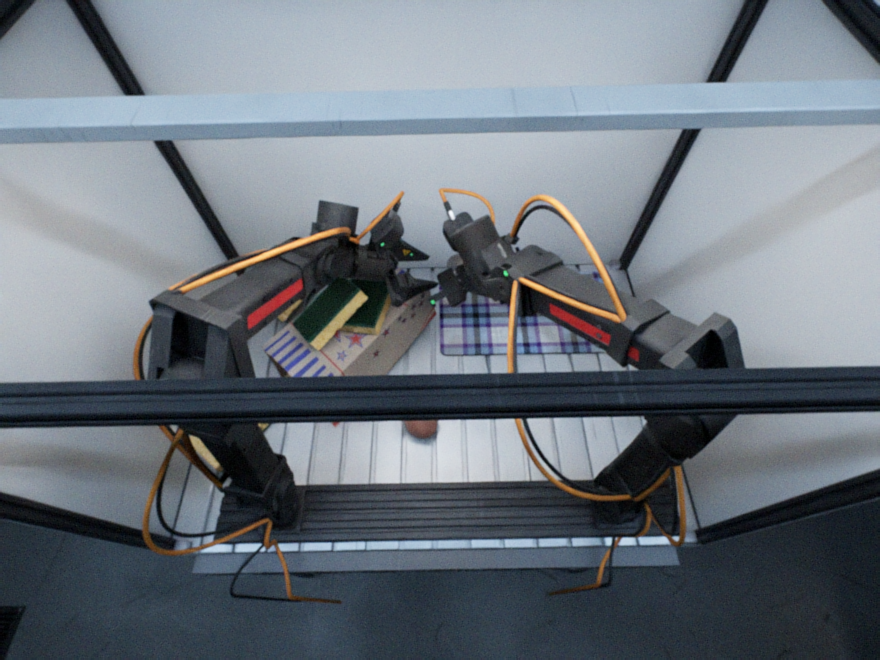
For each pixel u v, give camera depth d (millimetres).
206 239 936
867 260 471
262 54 670
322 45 660
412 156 823
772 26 597
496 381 250
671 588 1460
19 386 253
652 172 861
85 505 607
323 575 1493
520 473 839
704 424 437
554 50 671
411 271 1083
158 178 779
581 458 852
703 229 762
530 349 966
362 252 744
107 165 660
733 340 434
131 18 627
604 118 349
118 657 1388
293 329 901
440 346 973
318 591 1470
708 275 750
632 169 854
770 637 1390
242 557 777
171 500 798
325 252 646
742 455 674
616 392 246
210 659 1382
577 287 526
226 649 1395
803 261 554
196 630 1421
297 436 881
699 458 788
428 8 622
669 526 766
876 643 1379
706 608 1431
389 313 898
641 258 999
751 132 641
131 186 710
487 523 768
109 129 350
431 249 1034
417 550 779
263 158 822
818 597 1442
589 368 946
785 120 352
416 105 353
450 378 252
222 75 695
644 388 252
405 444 882
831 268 514
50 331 558
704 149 755
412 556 774
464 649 1386
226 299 497
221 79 700
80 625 1432
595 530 760
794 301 569
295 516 761
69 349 586
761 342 629
